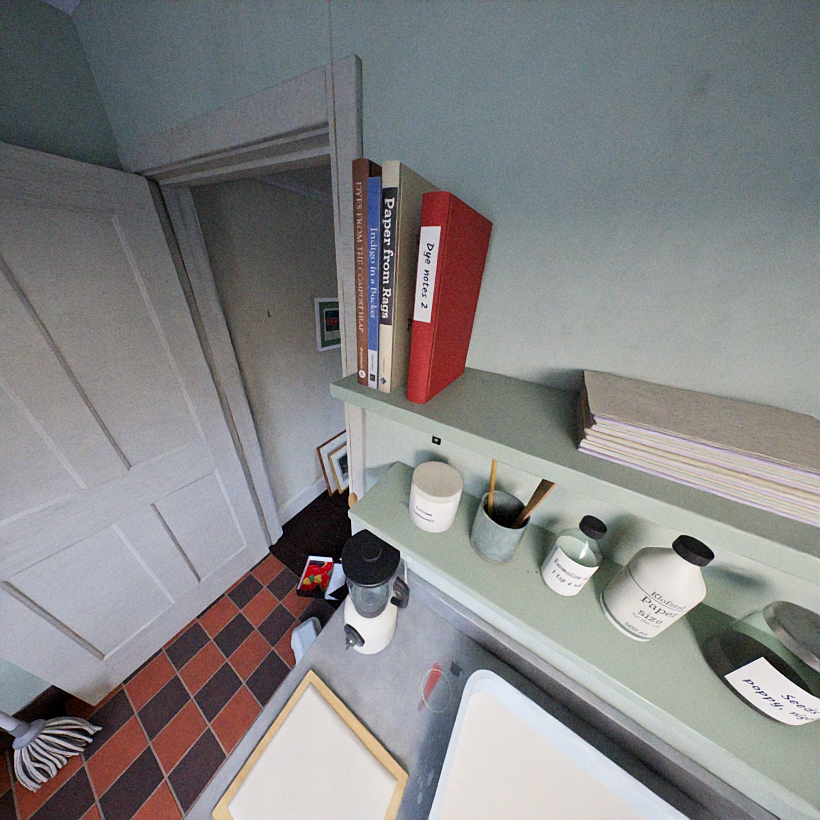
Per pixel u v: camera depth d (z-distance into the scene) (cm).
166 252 87.2
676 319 31.0
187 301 99.4
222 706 114.2
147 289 86.0
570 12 26.5
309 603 151.2
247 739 59.1
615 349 35.2
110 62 66.8
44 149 70.0
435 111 35.4
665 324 31.7
